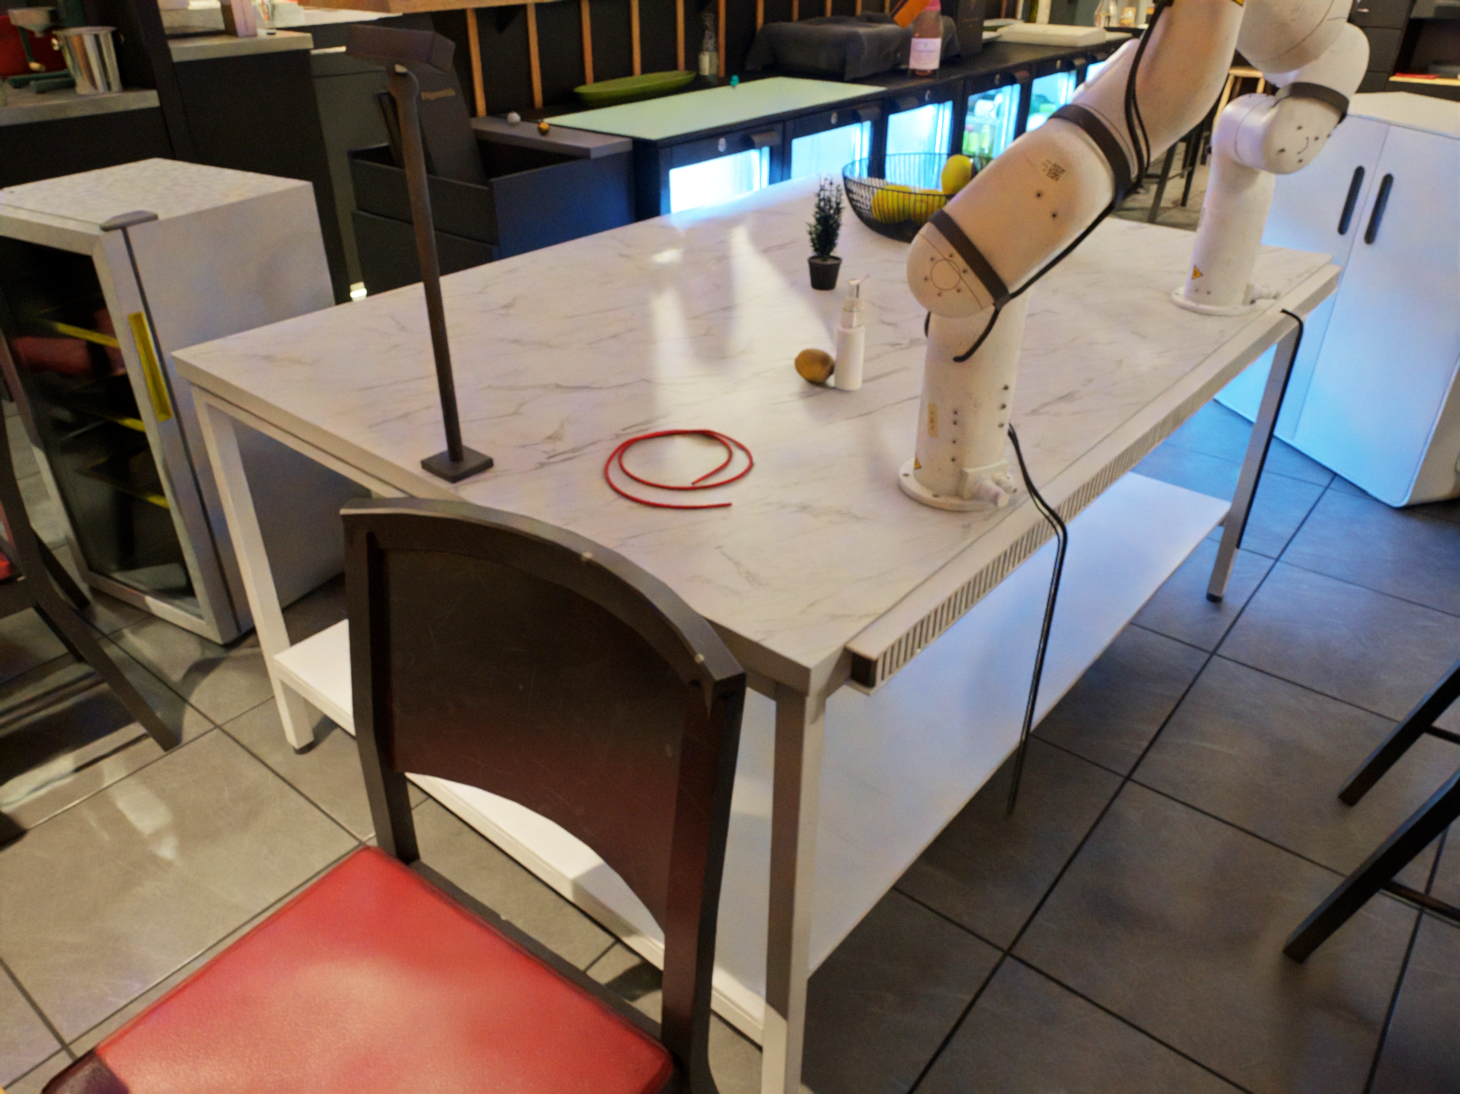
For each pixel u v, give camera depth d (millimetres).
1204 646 2201
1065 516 1189
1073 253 1973
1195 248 1676
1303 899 1639
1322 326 2834
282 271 2077
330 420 1333
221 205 1927
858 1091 1374
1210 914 1615
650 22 2814
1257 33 882
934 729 1635
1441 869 1689
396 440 1282
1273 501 2738
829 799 1507
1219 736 1962
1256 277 1843
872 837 1445
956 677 1745
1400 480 2653
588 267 1900
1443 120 2544
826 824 1466
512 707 1013
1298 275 1853
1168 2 843
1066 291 1777
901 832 1453
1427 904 1391
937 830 1457
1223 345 1565
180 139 2940
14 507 1593
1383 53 5950
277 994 967
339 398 1393
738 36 3097
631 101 2664
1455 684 1624
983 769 1559
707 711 782
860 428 1310
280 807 1811
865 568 1032
